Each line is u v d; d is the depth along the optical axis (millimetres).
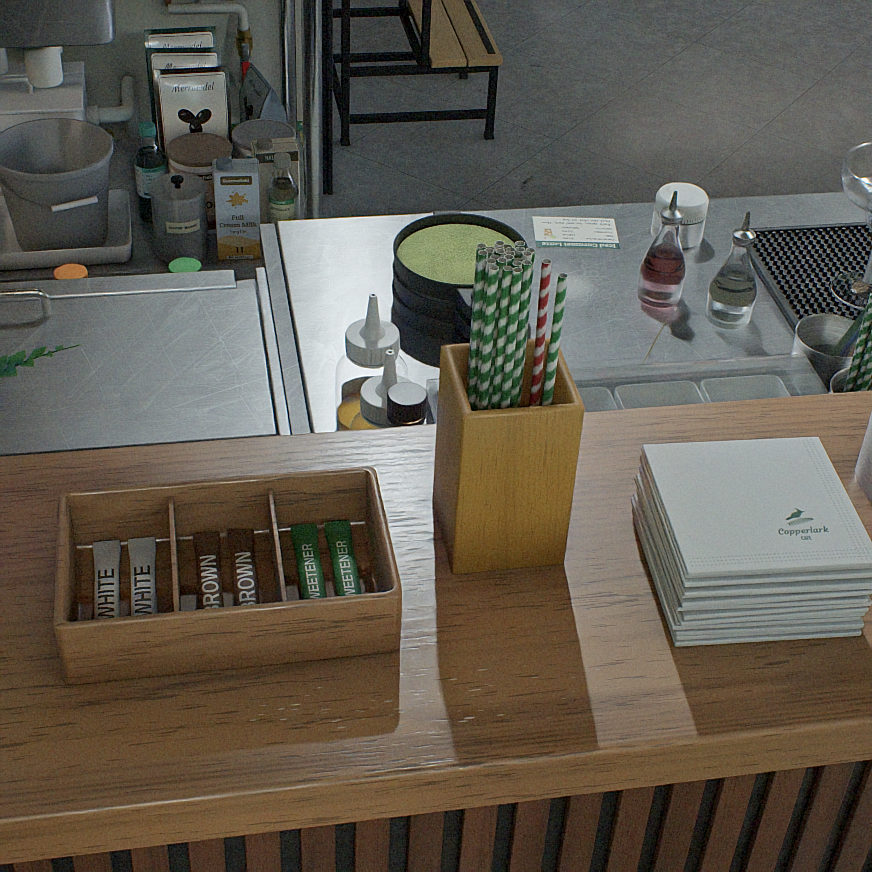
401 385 1136
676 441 1061
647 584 945
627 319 1625
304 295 1632
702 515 905
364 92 4028
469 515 913
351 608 857
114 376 1505
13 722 835
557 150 3818
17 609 903
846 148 3900
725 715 863
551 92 4080
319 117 2808
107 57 3271
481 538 928
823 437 1073
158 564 933
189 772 813
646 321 1623
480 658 889
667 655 898
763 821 1336
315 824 832
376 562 931
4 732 829
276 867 1248
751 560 875
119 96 3333
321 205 2933
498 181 3676
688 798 1292
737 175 3757
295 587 923
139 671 859
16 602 908
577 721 854
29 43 2653
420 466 1026
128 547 933
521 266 843
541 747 838
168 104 3019
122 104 3160
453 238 1620
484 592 933
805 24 4528
